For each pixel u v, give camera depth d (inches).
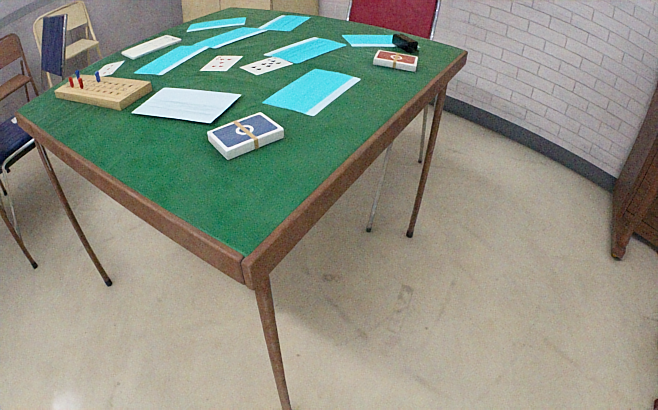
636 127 53.34
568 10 49.79
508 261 51.54
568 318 44.21
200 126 21.34
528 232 55.85
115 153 19.58
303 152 19.43
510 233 55.57
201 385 38.10
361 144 20.16
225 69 27.64
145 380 37.72
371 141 20.46
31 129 24.00
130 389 36.65
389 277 49.42
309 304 46.30
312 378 39.50
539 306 45.88
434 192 61.70
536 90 65.55
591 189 65.52
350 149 19.73
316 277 49.19
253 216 16.09
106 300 44.88
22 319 40.80
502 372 39.43
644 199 42.75
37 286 45.19
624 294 46.50
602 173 64.81
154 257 50.52
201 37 34.98
